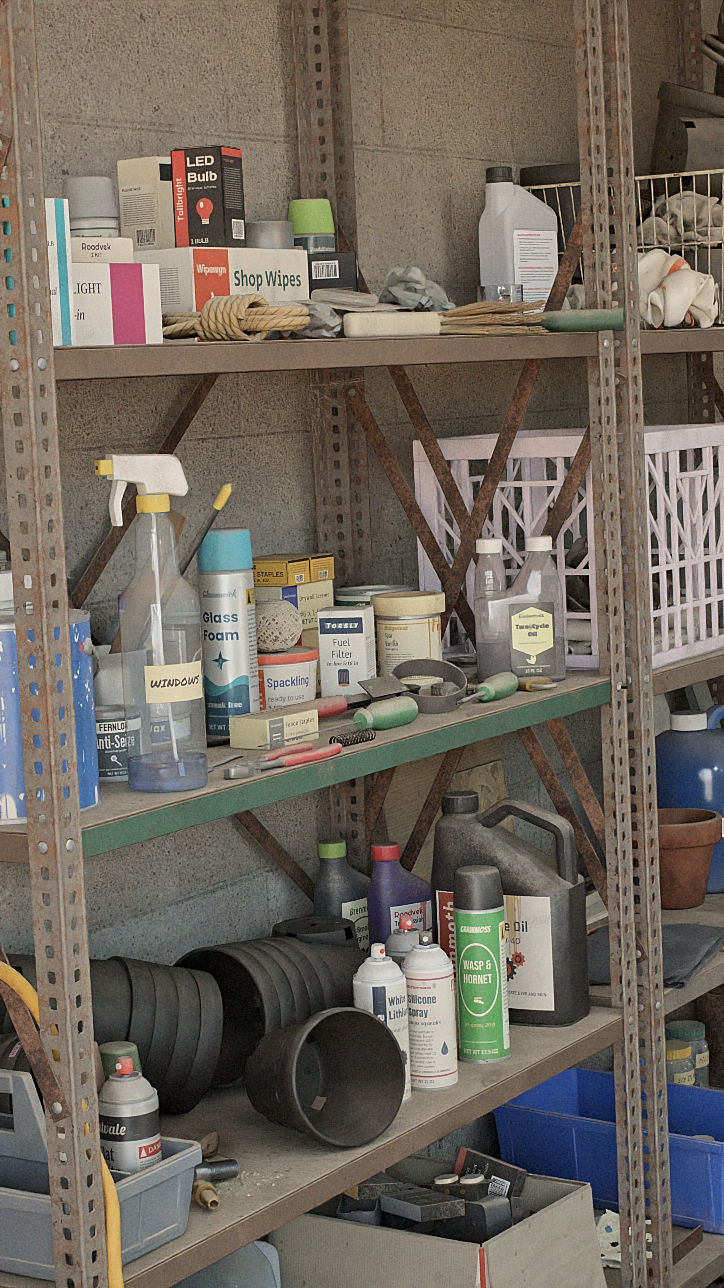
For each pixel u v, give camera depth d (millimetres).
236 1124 3065
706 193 4047
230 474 3521
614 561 3442
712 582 3770
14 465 2423
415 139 3926
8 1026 2965
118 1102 2611
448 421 4023
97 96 3260
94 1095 2499
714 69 4858
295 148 3647
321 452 3669
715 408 4877
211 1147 2947
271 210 3597
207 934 3491
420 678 3415
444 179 4003
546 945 3431
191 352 2624
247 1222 2731
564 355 3319
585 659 3620
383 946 3121
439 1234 3534
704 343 3685
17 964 3002
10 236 2396
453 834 3492
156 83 3366
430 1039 3161
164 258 2984
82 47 3233
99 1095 2636
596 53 3378
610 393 3425
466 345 3102
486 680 3272
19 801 2515
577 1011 3462
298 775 2803
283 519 3633
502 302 3175
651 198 4282
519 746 4235
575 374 4385
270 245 3401
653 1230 3598
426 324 3117
